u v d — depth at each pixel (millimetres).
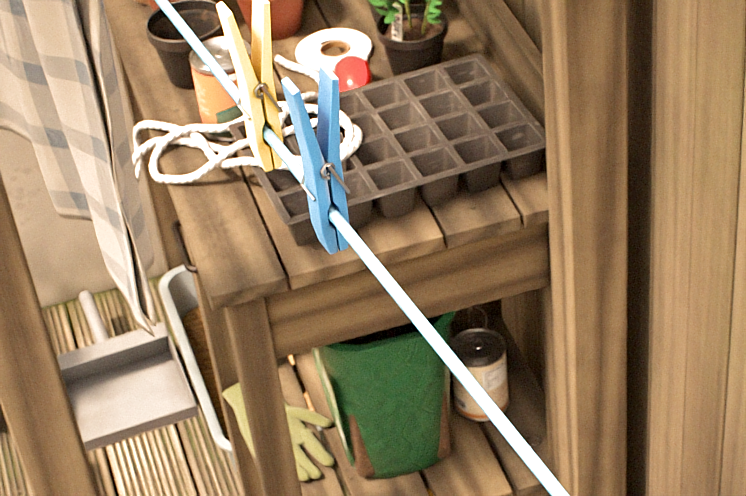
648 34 1780
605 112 1809
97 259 3128
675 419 2067
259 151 621
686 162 1784
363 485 2351
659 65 1776
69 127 960
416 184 1953
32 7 902
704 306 1851
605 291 1989
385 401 2238
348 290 2006
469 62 2130
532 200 1997
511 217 1977
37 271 3103
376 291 2021
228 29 584
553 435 2298
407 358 2191
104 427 2919
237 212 2023
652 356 2086
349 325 2044
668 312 1980
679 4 1672
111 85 954
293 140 2033
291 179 2012
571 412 2128
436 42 2135
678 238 1876
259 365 2028
